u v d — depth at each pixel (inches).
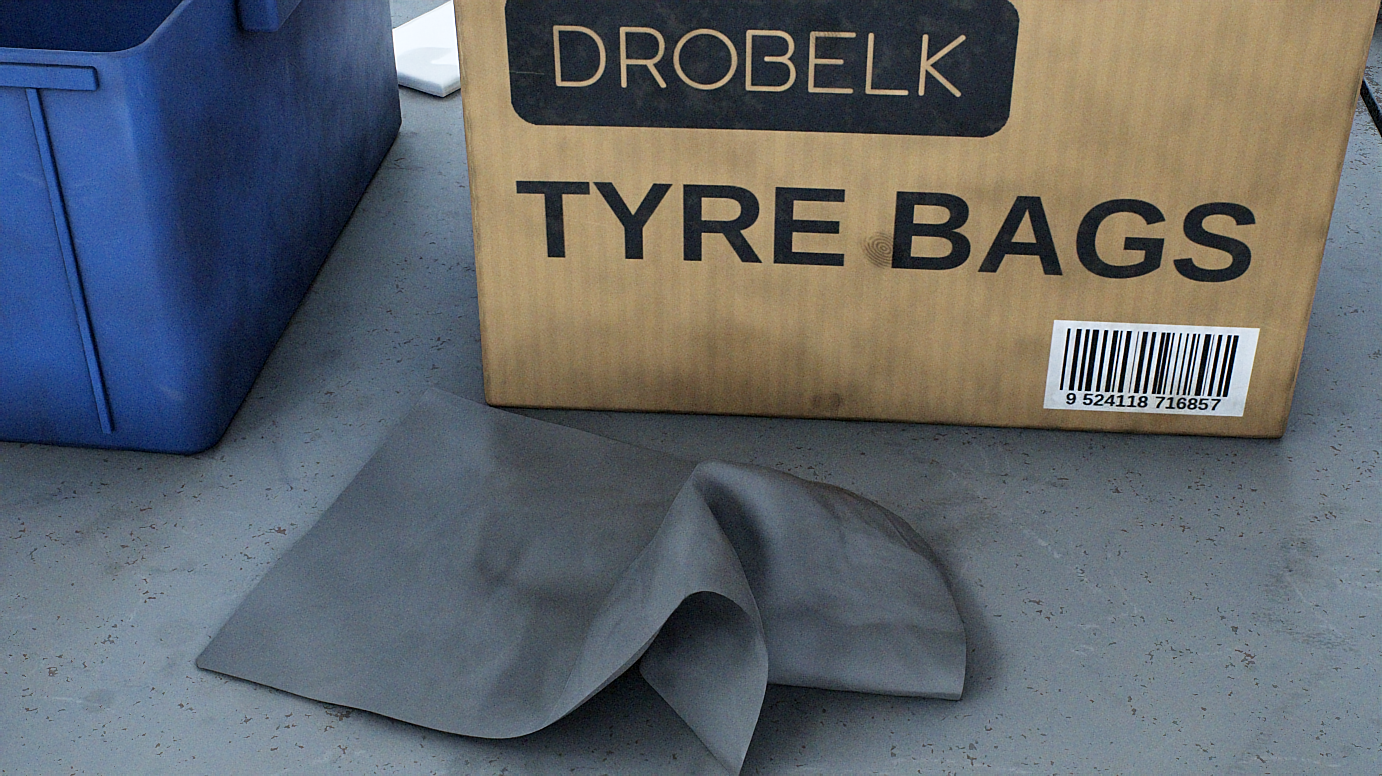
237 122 27.95
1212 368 27.61
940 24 24.91
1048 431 28.54
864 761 22.72
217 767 22.68
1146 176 25.96
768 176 26.47
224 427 28.29
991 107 25.56
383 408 29.14
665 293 27.70
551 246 27.36
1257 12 24.46
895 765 22.66
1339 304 31.64
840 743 22.97
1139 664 24.15
